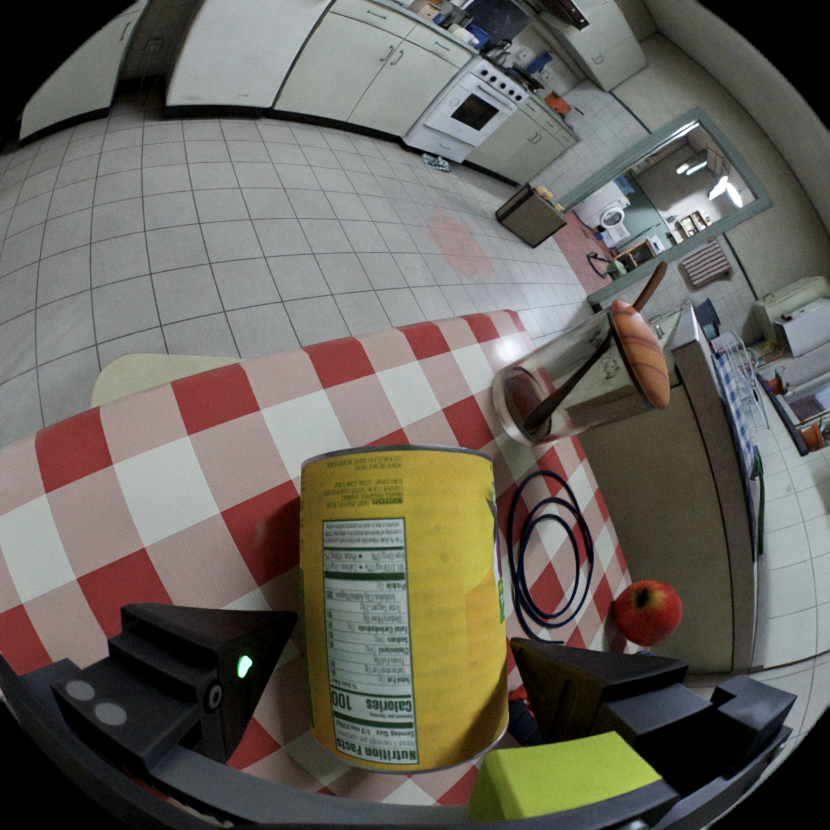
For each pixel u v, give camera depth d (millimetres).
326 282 1144
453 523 92
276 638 81
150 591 92
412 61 1170
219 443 128
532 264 2354
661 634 206
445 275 1593
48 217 524
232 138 1074
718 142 1412
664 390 162
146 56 583
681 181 3759
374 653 76
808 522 412
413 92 1413
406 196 1658
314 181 1280
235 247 961
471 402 228
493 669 84
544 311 2163
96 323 635
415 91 1409
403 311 1328
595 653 72
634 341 155
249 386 143
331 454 99
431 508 91
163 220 816
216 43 600
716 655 330
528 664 84
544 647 85
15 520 62
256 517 128
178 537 106
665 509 376
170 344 763
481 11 1070
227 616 71
